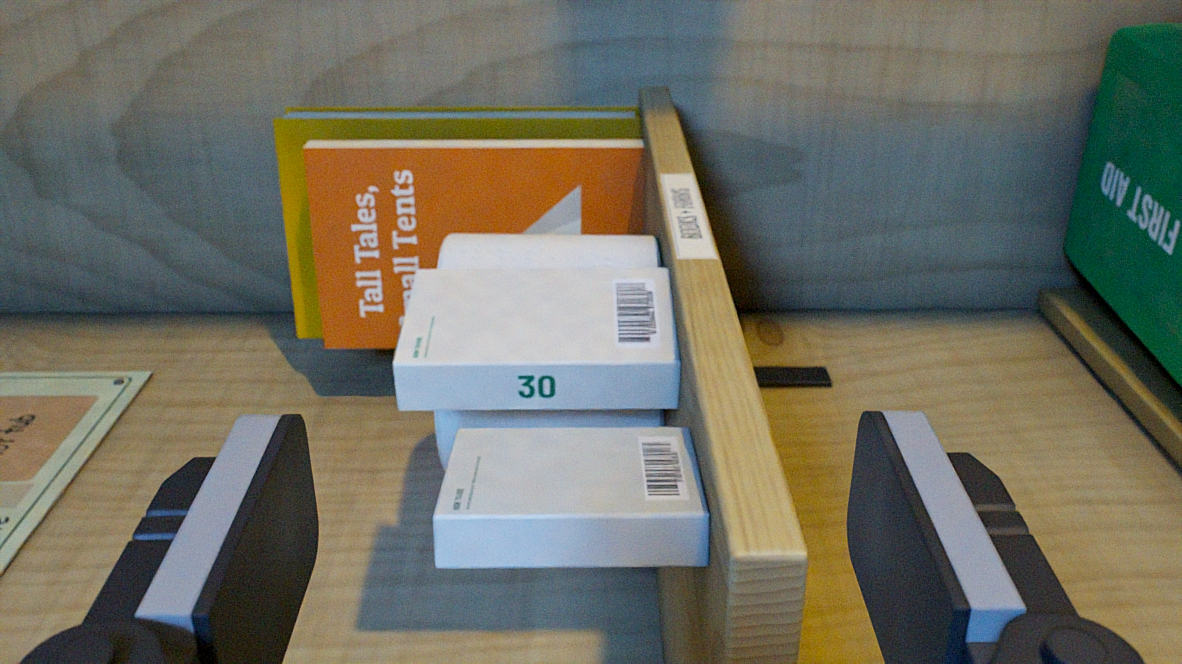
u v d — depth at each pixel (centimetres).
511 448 35.3
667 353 40.6
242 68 76.8
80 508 61.1
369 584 55.3
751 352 78.6
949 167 80.4
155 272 83.0
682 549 31.3
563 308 43.1
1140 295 69.6
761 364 76.9
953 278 84.1
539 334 41.6
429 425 69.3
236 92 77.4
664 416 49.1
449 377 40.4
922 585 11.1
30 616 53.0
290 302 84.1
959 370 76.2
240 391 73.3
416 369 40.2
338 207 65.0
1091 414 70.7
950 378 75.1
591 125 67.3
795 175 80.5
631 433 36.5
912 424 12.9
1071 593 54.7
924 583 11.0
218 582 10.4
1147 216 68.7
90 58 76.3
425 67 76.9
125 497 62.1
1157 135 67.4
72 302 83.9
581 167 64.2
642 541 31.2
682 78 77.5
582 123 67.2
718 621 29.3
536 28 75.9
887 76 77.6
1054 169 80.6
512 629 52.3
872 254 83.2
